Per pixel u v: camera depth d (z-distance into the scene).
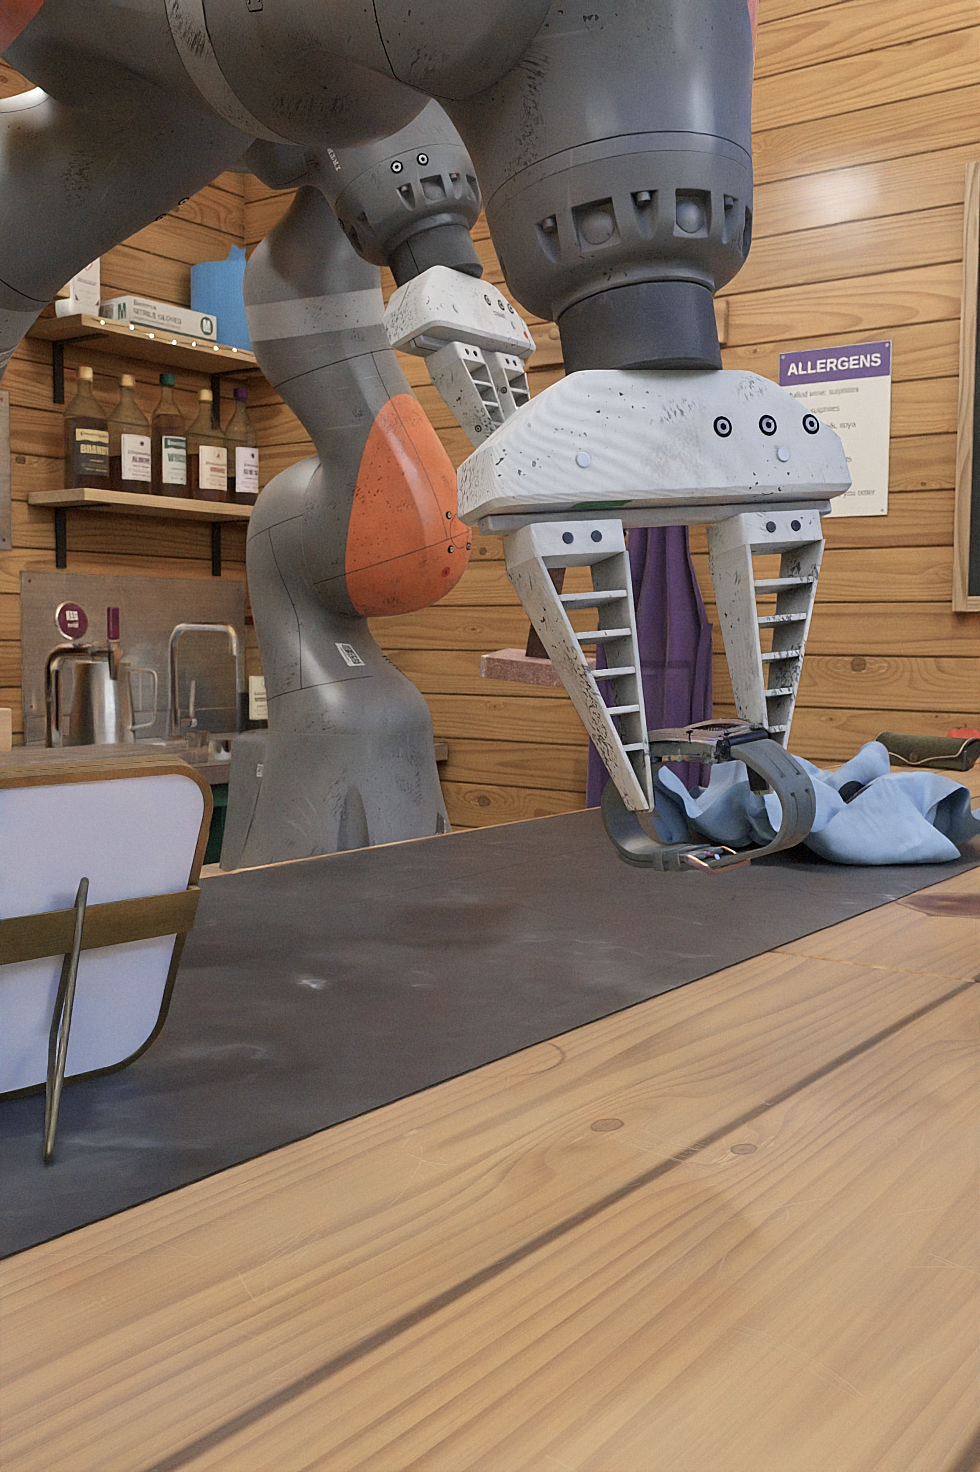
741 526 0.551
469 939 0.852
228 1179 0.477
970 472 2.390
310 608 1.450
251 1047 0.625
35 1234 0.429
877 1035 0.656
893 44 2.450
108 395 3.084
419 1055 0.615
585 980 0.752
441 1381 0.348
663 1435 0.326
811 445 0.558
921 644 2.479
